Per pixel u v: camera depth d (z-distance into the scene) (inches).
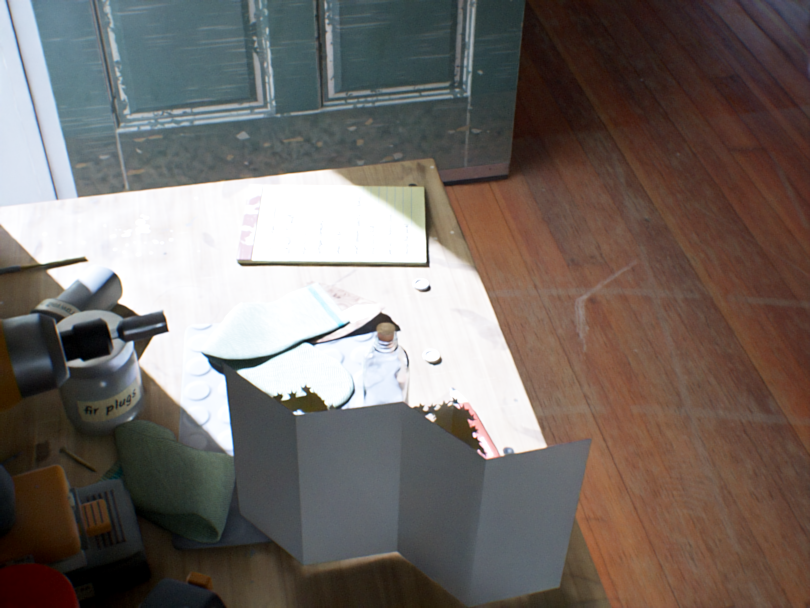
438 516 30.17
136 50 87.01
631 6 129.95
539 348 86.92
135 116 91.25
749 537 73.77
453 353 39.29
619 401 82.82
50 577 27.83
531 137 109.09
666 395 83.34
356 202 45.56
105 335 26.81
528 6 129.59
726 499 76.11
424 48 92.44
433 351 39.21
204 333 39.71
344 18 88.99
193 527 33.27
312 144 96.34
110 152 92.54
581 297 91.50
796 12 129.39
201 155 94.67
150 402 37.35
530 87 116.10
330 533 31.67
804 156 107.27
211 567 32.50
